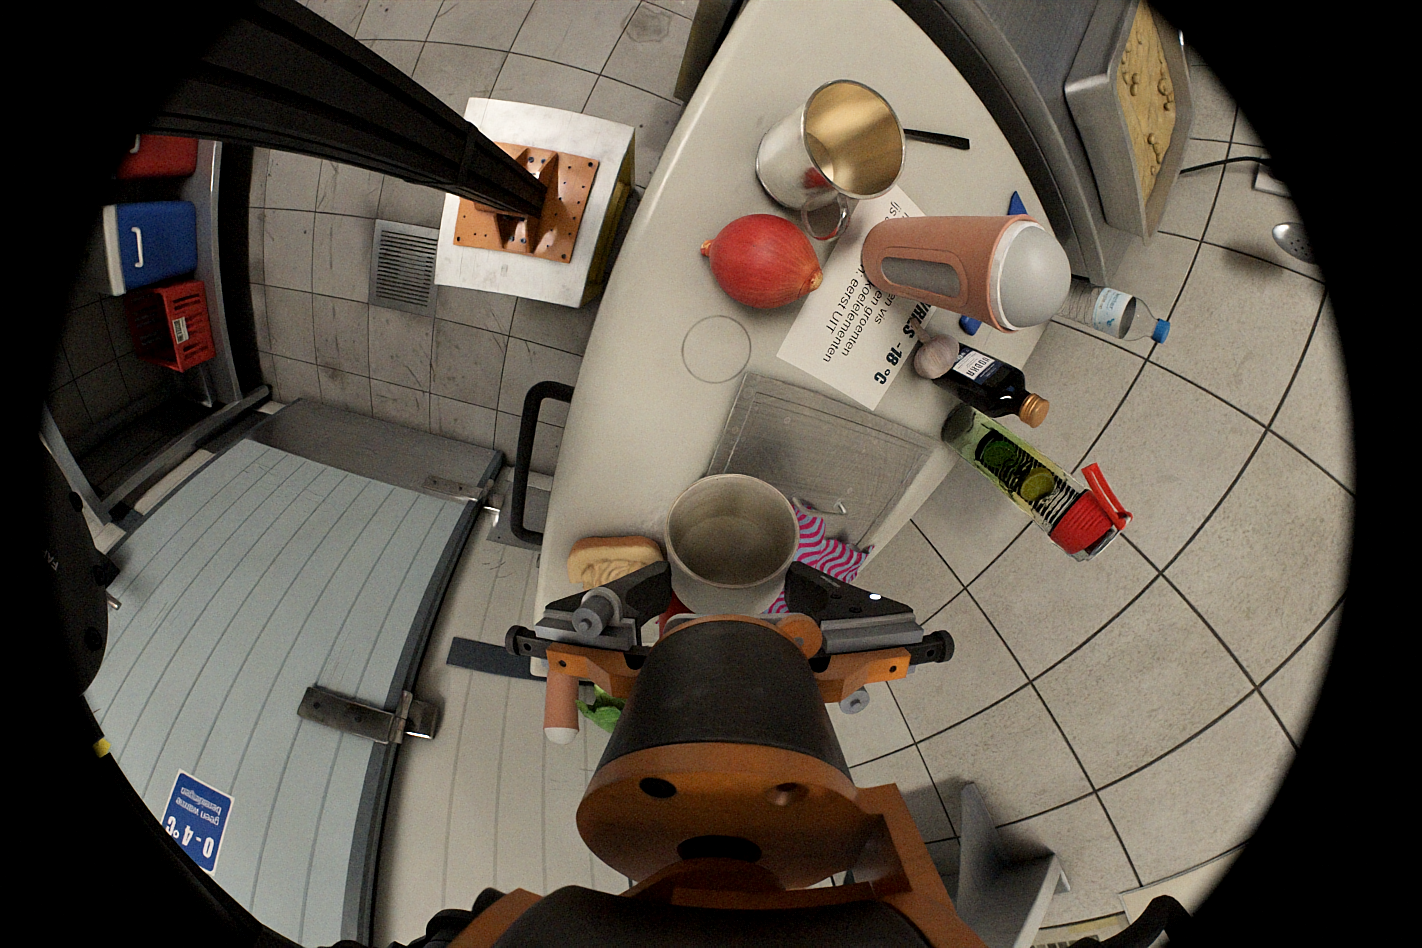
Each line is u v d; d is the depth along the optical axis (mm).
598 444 307
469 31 281
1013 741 267
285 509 500
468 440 1124
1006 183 174
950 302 164
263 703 221
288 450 606
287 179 319
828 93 103
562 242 456
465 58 337
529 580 893
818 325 268
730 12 162
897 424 346
